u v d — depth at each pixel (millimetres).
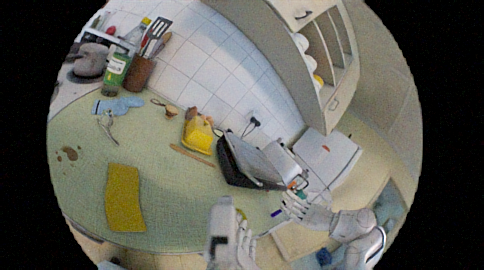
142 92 348
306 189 786
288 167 501
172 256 411
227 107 639
